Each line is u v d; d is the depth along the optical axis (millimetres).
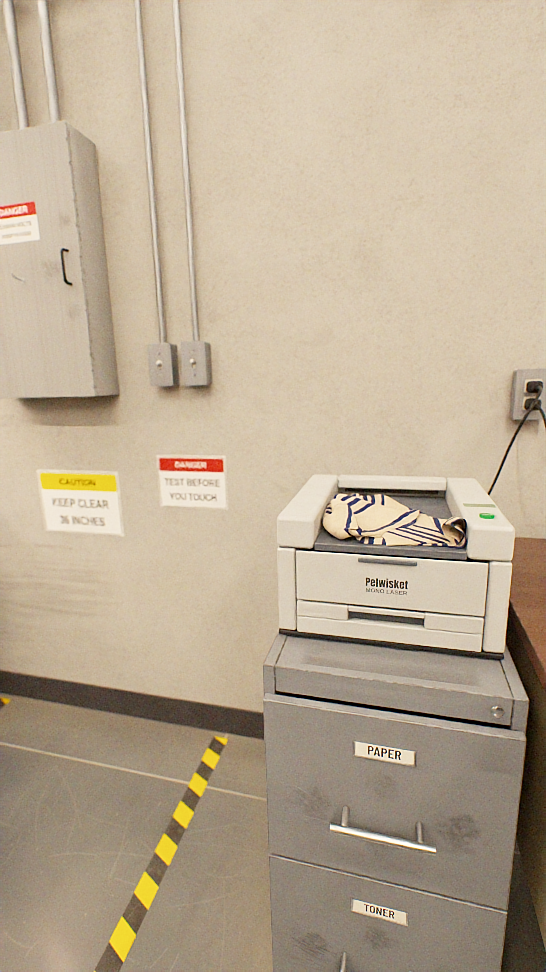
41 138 1155
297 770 741
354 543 750
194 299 1239
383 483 1021
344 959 790
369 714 688
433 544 727
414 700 683
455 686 672
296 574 776
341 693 712
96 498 1492
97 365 1282
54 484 1523
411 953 763
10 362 1323
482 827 678
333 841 753
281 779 753
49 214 1194
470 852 692
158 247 1239
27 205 1203
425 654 751
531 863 778
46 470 1519
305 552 763
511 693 656
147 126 1172
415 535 761
